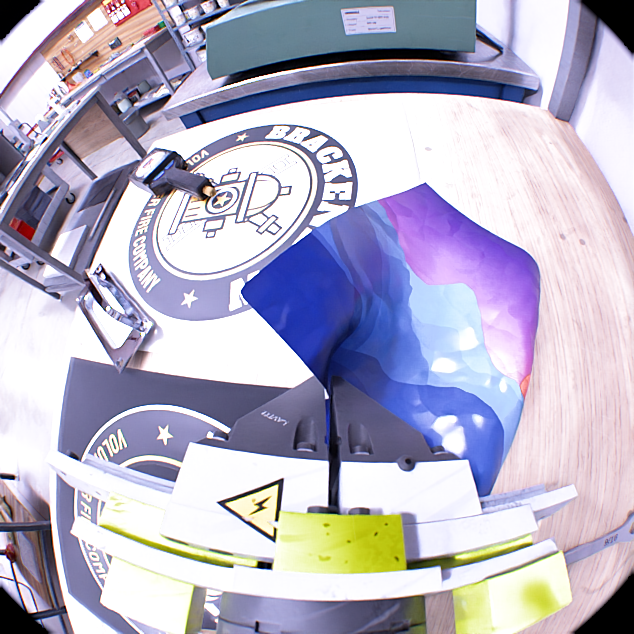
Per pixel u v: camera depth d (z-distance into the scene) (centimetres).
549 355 17.8
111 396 25.2
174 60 237.0
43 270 201.0
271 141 33.5
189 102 43.8
